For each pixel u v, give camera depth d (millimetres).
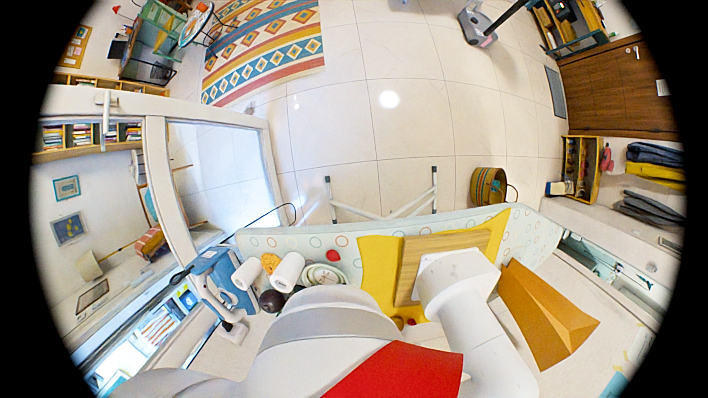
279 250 294
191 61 777
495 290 312
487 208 254
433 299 195
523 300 184
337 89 945
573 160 758
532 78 694
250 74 895
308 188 1148
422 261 256
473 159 1017
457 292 185
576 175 754
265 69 888
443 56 803
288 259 264
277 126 1030
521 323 174
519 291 203
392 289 306
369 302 91
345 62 879
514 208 243
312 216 1207
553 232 253
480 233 243
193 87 891
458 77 845
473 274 187
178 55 705
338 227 277
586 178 604
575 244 744
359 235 273
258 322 403
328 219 1206
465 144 992
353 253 284
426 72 864
